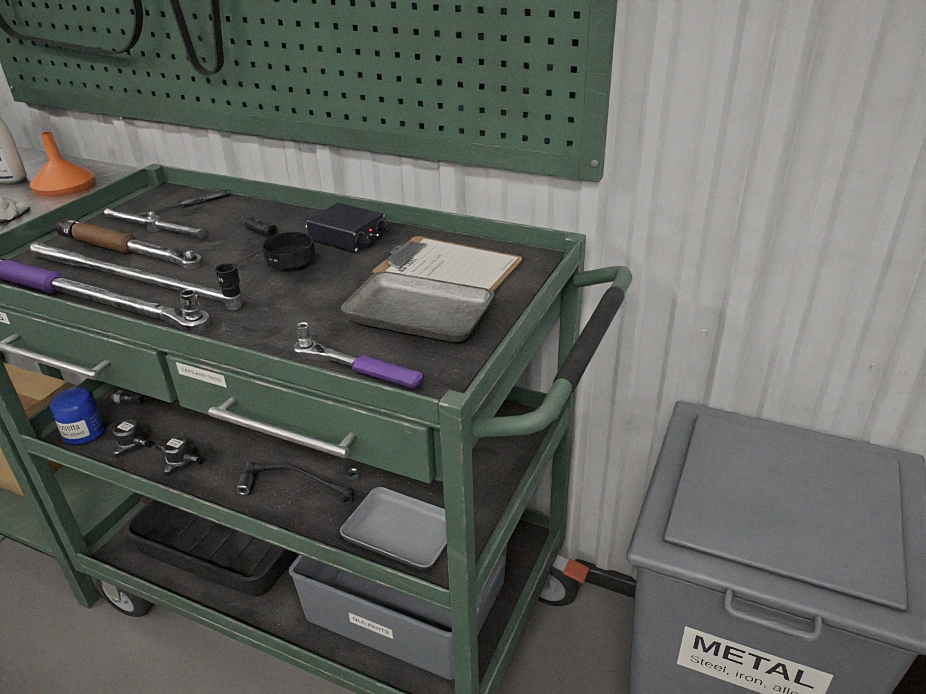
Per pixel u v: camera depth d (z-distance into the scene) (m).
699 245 1.226
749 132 1.109
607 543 1.686
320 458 1.373
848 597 0.984
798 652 1.039
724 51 1.061
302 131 1.400
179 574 1.574
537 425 0.888
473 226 1.320
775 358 1.276
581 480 1.618
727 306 1.249
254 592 1.506
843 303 1.183
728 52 1.059
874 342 1.195
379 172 1.427
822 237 1.137
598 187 1.234
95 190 1.465
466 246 1.285
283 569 1.562
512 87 1.183
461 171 1.342
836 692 1.054
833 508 1.099
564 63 1.128
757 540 1.054
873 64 0.996
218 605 1.507
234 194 1.519
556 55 1.127
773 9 1.015
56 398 1.401
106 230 1.307
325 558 1.171
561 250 1.348
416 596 1.119
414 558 1.170
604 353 1.426
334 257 1.275
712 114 1.111
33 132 1.789
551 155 1.215
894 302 1.150
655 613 1.118
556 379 0.947
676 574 1.033
